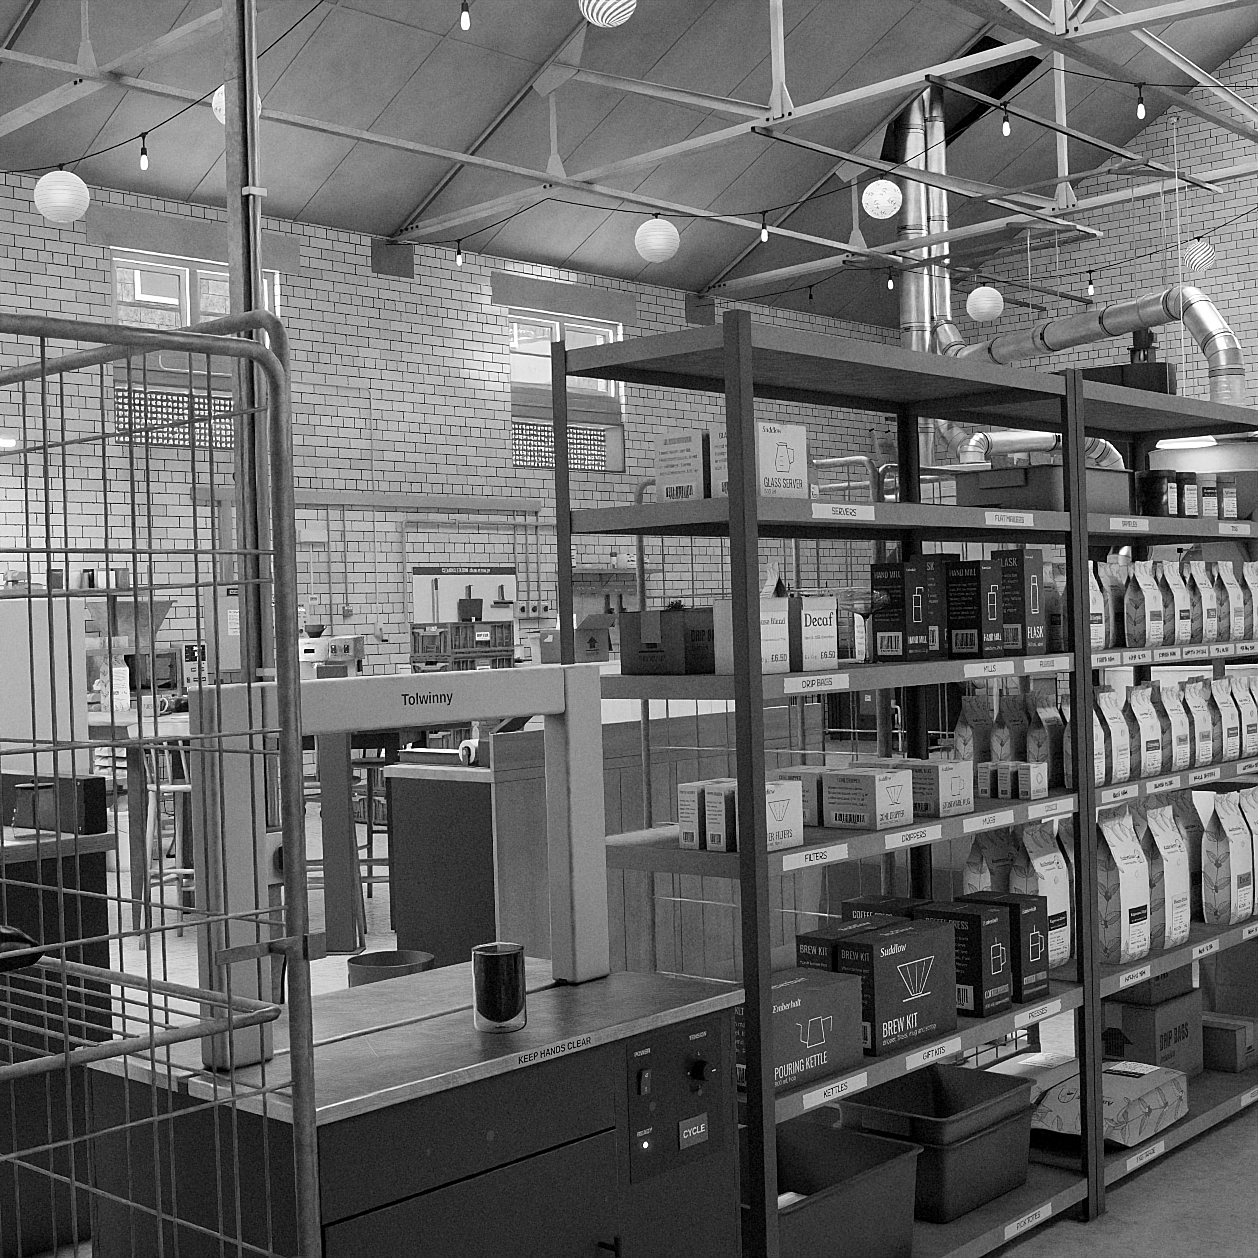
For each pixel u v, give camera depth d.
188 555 13.844
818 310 20.070
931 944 3.498
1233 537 4.922
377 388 15.309
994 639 3.703
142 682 12.718
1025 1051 4.696
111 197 13.382
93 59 10.931
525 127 14.815
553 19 13.719
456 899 5.843
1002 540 4.544
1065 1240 3.810
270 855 2.908
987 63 11.480
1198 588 4.491
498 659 12.204
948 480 4.894
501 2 13.300
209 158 13.534
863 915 3.834
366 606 15.172
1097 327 14.647
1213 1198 4.041
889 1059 3.337
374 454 15.270
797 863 3.132
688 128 15.797
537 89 14.209
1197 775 4.370
